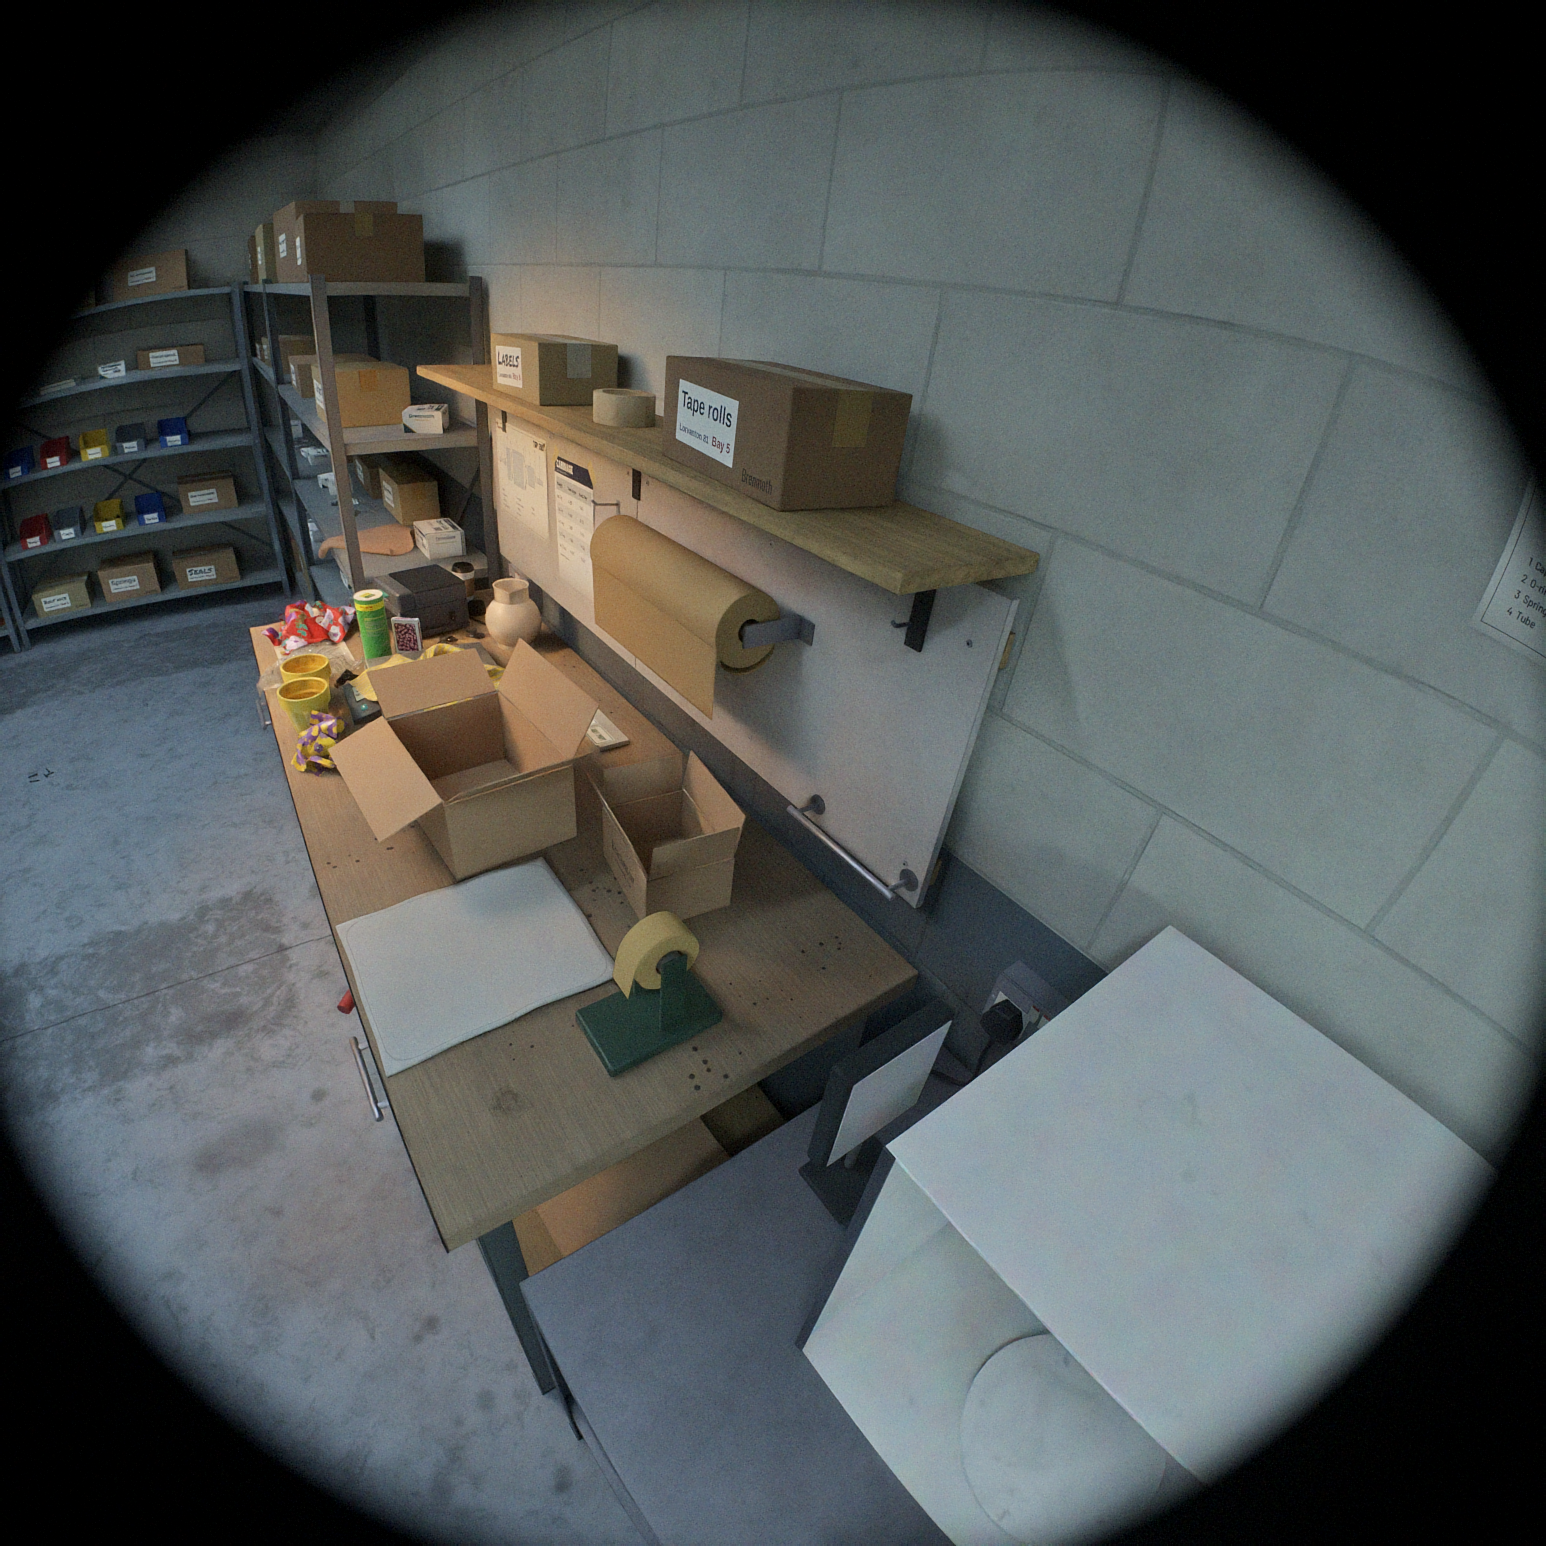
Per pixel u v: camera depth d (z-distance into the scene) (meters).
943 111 0.702
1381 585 0.533
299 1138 1.631
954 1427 0.700
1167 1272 0.439
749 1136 1.570
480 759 1.436
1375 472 0.512
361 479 2.903
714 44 0.927
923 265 0.791
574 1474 1.167
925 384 0.842
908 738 0.981
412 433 1.976
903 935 1.157
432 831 1.212
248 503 3.951
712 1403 0.707
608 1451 0.657
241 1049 1.797
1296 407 0.545
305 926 2.175
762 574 1.144
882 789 1.051
